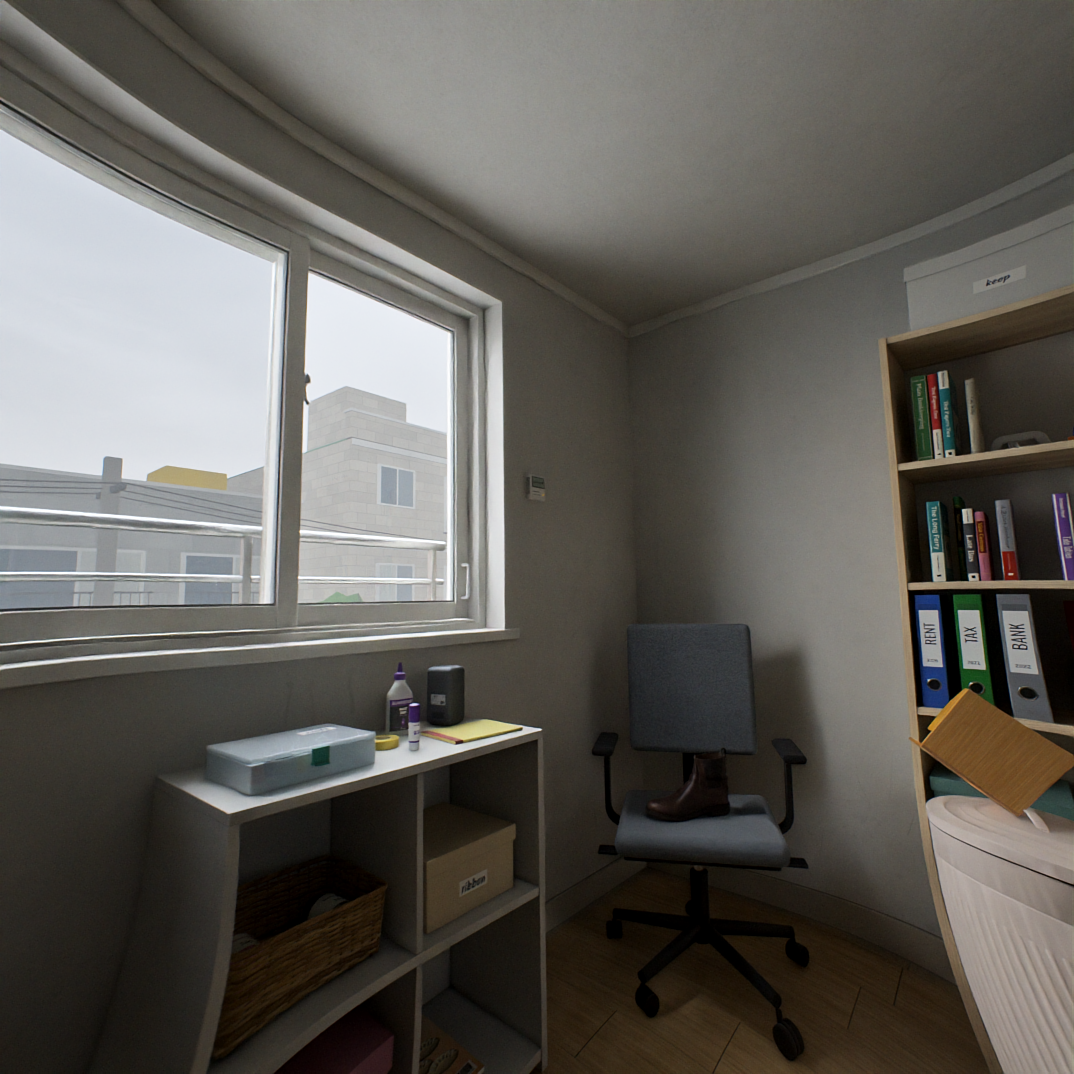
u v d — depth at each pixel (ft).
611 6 4.147
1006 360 6.001
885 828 6.382
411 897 4.016
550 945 6.282
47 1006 3.597
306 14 4.240
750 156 5.486
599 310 8.338
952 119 5.317
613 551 8.223
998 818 4.449
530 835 4.970
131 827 3.777
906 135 5.381
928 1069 5.165
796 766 7.011
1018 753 4.504
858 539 6.765
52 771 3.535
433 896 4.249
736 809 6.068
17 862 3.467
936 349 5.974
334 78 4.638
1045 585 4.963
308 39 4.380
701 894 5.889
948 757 4.616
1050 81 5.247
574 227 6.534
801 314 7.362
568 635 7.302
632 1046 4.947
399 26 4.259
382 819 4.280
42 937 3.550
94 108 4.307
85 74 4.140
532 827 4.963
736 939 6.353
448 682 5.235
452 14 4.178
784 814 7.055
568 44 4.374
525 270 7.154
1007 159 5.863
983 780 4.537
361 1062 3.739
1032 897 4.067
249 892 4.068
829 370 7.101
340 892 4.353
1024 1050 4.263
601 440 8.222
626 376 8.871
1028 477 5.819
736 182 5.831
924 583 5.484
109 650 3.992
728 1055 4.924
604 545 8.067
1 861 3.434
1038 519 5.753
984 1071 5.306
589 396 8.083
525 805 5.029
